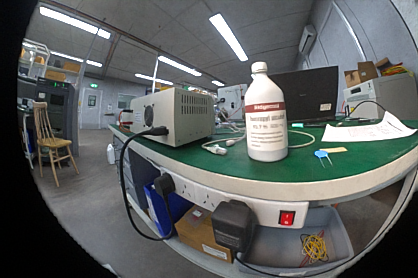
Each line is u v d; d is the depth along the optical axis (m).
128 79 4.901
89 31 1.289
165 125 0.215
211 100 0.347
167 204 0.133
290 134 0.274
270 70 5.372
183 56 3.553
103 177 0.622
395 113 0.222
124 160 0.377
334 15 1.017
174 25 2.107
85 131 2.228
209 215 0.314
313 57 2.307
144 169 0.391
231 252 0.153
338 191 0.055
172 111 0.209
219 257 0.147
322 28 1.491
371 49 0.562
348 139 0.131
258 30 2.500
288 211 0.073
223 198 0.110
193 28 2.309
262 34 2.654
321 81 0.332
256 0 1.626
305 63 3.000
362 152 0.076
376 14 0.325
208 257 0.150
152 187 0.294
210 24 2.243
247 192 0.099
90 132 2.294
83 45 1.546
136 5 1.323
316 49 2.029
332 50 1.398
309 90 0.359
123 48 2.414
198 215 0.297
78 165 0.540
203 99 0.311
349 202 0.292
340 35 1.059
